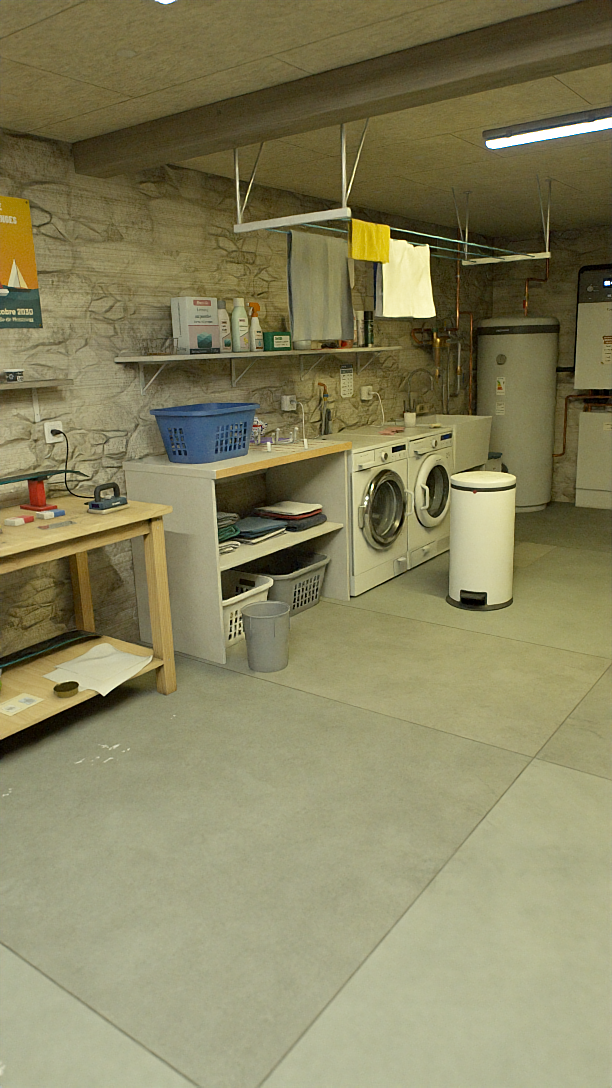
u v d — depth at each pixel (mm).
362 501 4296
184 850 2230
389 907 1978
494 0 1988
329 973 1775
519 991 1708
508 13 2070
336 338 3510
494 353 6165
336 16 2057
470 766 2622
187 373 3910
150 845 2257
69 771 2671
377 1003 1690
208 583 3474
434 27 2149
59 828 2351
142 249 3582
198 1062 1562
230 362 4149
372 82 2381
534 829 2273
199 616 3559
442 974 1762
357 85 2412
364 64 2383
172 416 3442
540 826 2286
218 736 2880
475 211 5271
